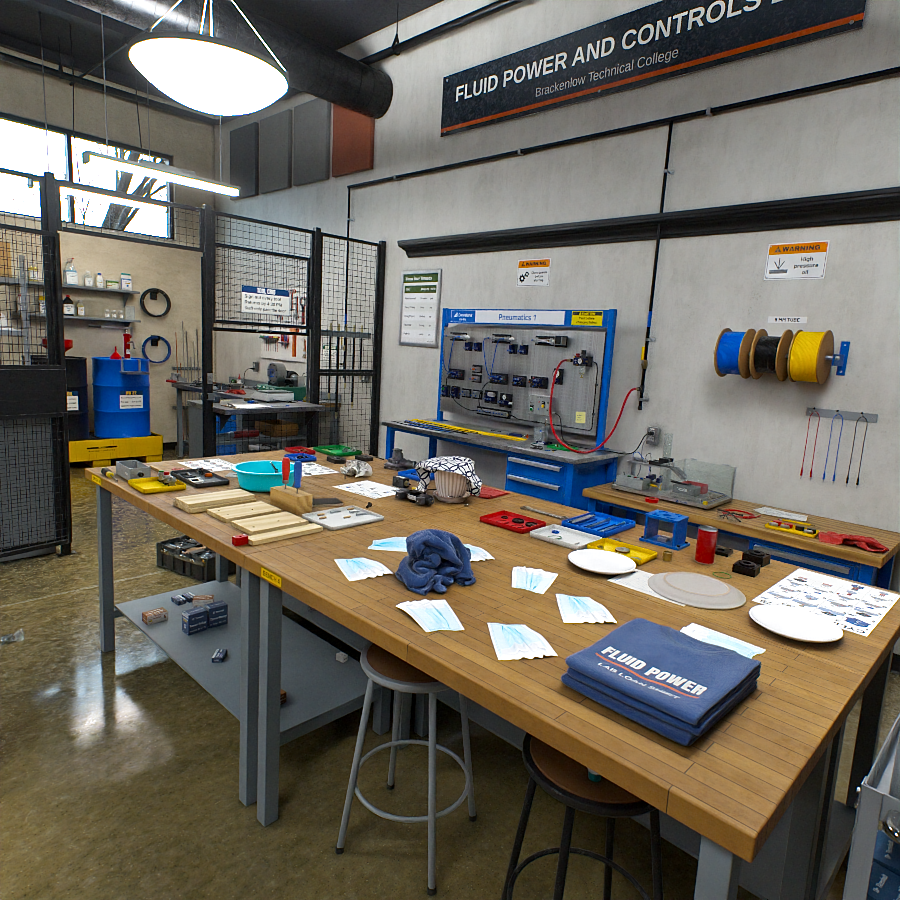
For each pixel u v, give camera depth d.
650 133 4.038
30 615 3.422
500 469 5.111
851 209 3.288
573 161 4.438
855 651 1.535
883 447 3.301
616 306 4.289
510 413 4.772
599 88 4.233
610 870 1.757
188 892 1.809
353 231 6.189
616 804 1.370
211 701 2.722
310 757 2.398
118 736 2.464
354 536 2.181
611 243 4.281
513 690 1.267
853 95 3.284
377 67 5.770
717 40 3.697
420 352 5.660
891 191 3.126
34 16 5.902
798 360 3.279
